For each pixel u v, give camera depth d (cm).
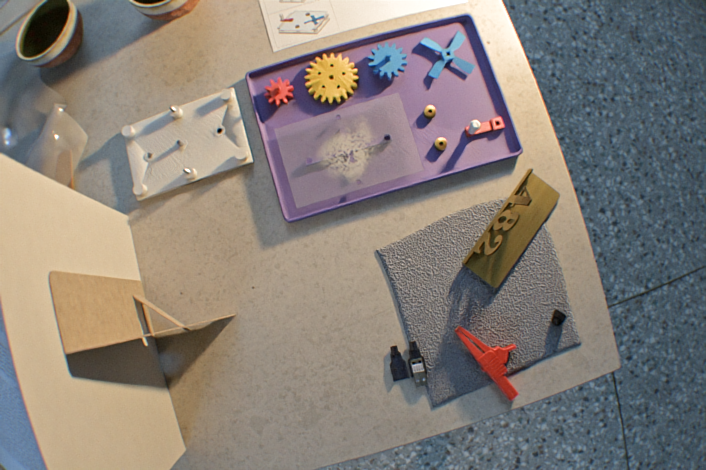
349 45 56.3
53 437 27.4
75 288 37.4
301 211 55.8
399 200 56.0
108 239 48.2
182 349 55.6
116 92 57.2
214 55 57.2
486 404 54.7
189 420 55.2
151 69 57.3
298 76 56.6
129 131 55.0
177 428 54.4
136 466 39.5
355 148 54.9
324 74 55.6
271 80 55.1
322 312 55.5
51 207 36.0
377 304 55.5
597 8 136.3
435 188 56.0
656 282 132.0
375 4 57.1
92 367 37.1
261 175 56.4
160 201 56.4
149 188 55.7
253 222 56.1
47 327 31.2
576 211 55.6
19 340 26.8
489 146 55.8
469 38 56.5
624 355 131.2
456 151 55.8
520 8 136.6
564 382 54.7
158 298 55.9
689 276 131.9
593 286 55.1
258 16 57.4
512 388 53.3
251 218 56.2
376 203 56.0
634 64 135.3
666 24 135.9
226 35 57.3
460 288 55.3
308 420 55.0
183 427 55.1
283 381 55.2
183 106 56.1
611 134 134.3
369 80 56.4
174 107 55.1
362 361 55.2
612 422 130.3
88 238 42.9
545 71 135.5
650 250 132.5
